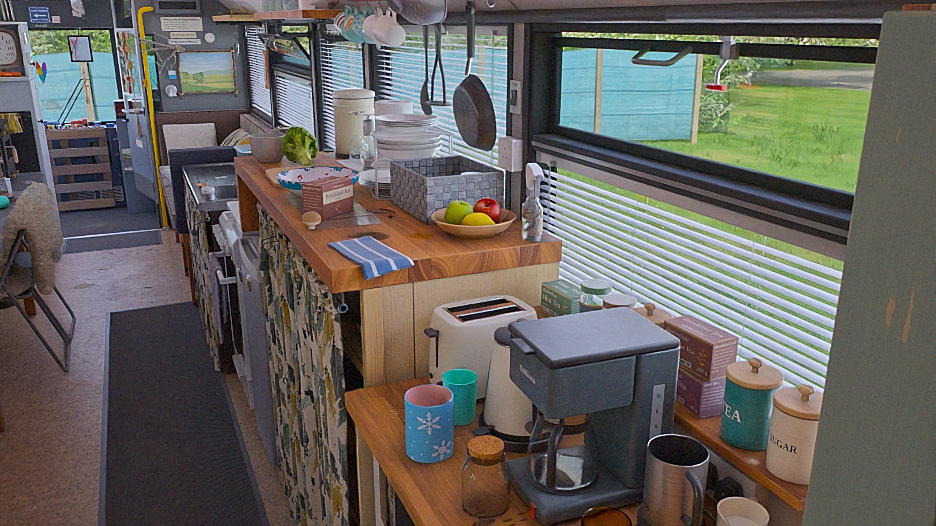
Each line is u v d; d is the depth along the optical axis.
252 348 3.010
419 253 1.786
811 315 1.236
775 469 1.177
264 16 3.806
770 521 1.249
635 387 1.252
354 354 1.888
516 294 1.891
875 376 0.460
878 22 1.030
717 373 1.329
